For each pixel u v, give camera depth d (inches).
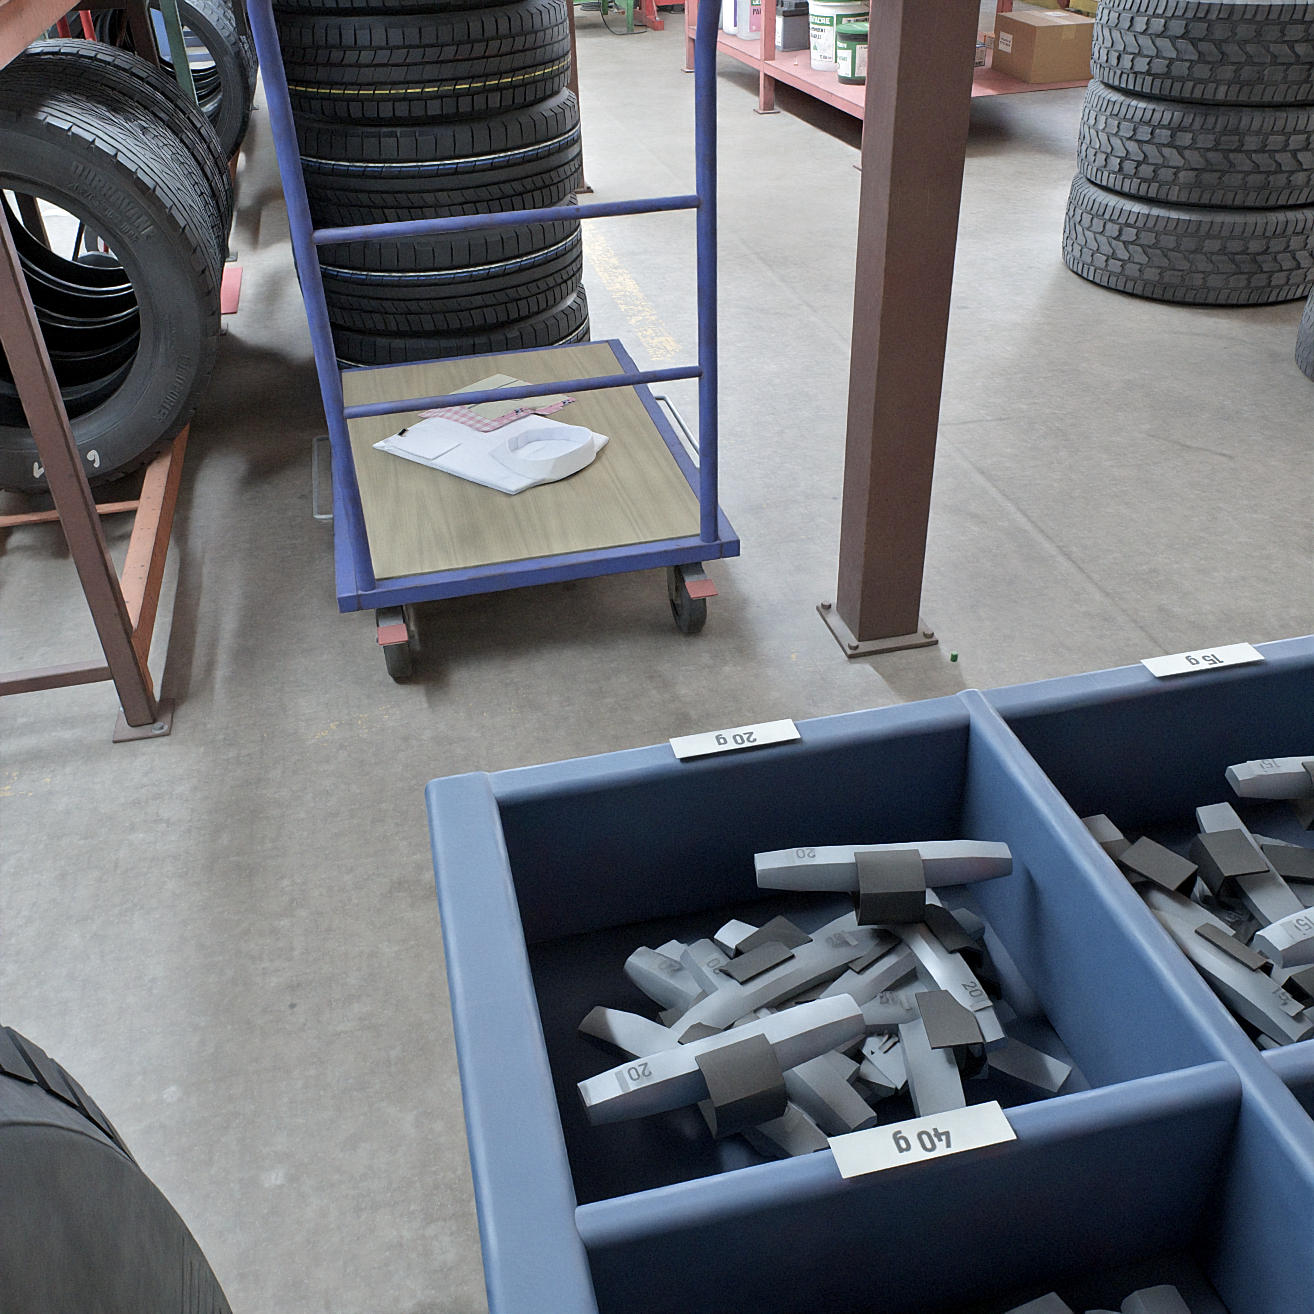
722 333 124.61
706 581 75.59
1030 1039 11.26
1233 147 117.62
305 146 98.06
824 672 76.23
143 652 72.75
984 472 97.60
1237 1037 8.82
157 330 86.39
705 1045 9.32
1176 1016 9.21
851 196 164.78
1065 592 82.81
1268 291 124.06
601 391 94.48
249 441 107.03
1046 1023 11.40
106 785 69.62
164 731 73.15
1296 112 115.92
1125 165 124.34
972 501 93.73
